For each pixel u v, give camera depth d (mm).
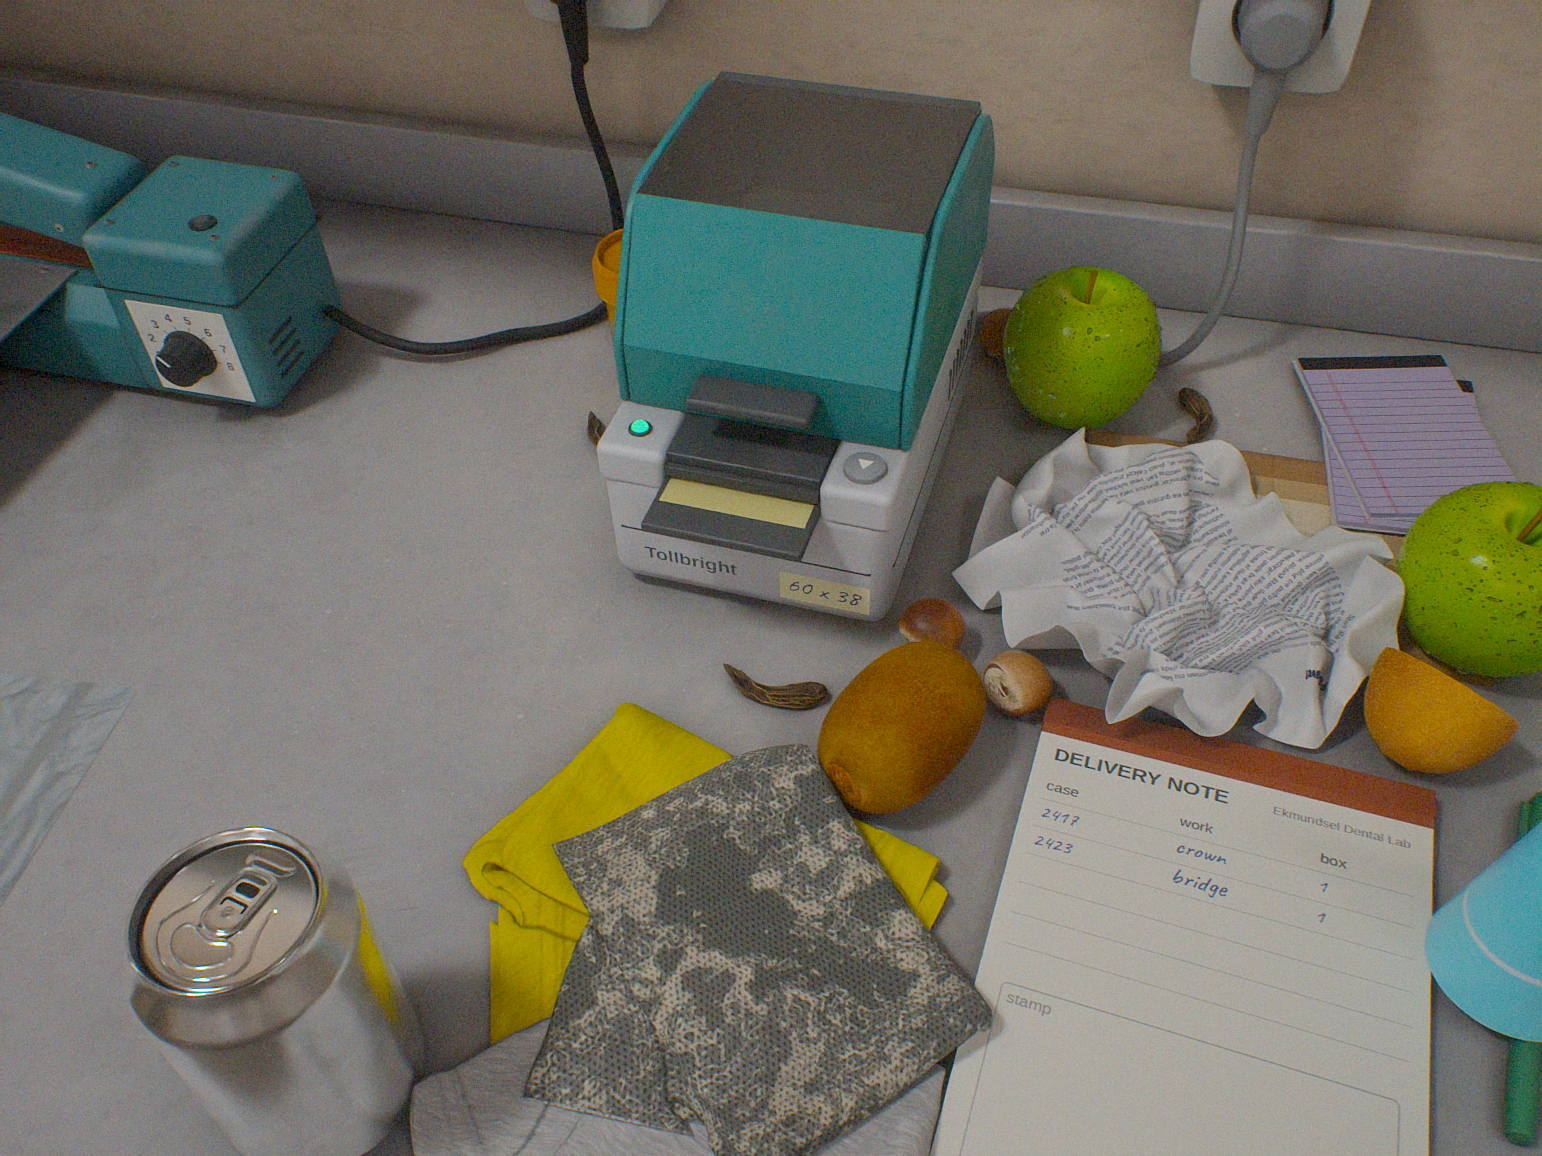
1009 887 504
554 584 630
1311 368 712
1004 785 546
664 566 608
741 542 543
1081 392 654
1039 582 609
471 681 591
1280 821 521
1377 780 533
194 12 820
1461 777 544
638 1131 448
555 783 533
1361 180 706
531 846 514
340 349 758
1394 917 493
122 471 692
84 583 638
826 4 714
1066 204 739
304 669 598
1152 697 531
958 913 508
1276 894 500
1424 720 518
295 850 401
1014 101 724
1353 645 558
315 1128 419
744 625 609
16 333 721
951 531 647
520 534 653
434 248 826
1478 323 723
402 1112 449
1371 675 545
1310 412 700
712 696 582
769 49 740
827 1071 450
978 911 508
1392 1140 439
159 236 655
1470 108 668
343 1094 415
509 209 834
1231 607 591
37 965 504
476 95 808
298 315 713
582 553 643
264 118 835
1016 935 491
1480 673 561
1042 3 685
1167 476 620
